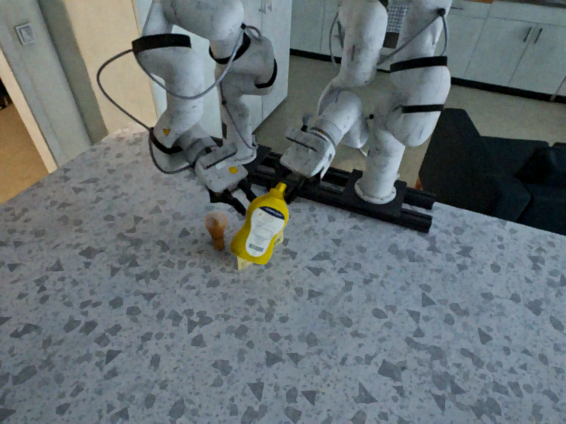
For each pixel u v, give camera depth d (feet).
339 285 2.907
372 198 3.464
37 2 5.614
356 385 2.323
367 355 2.476
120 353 2.418
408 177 8.706
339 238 3.302
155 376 2.315
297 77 13.067
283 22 9.596
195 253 3.099
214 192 2.810
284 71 10.697
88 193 3.633
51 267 2.927
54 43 6.018
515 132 10.615
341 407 2.220
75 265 2.952
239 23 2.468
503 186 4.771
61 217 3.362
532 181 4.986
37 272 2.885
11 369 2.311
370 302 2.798
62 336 2.491
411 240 3.319
